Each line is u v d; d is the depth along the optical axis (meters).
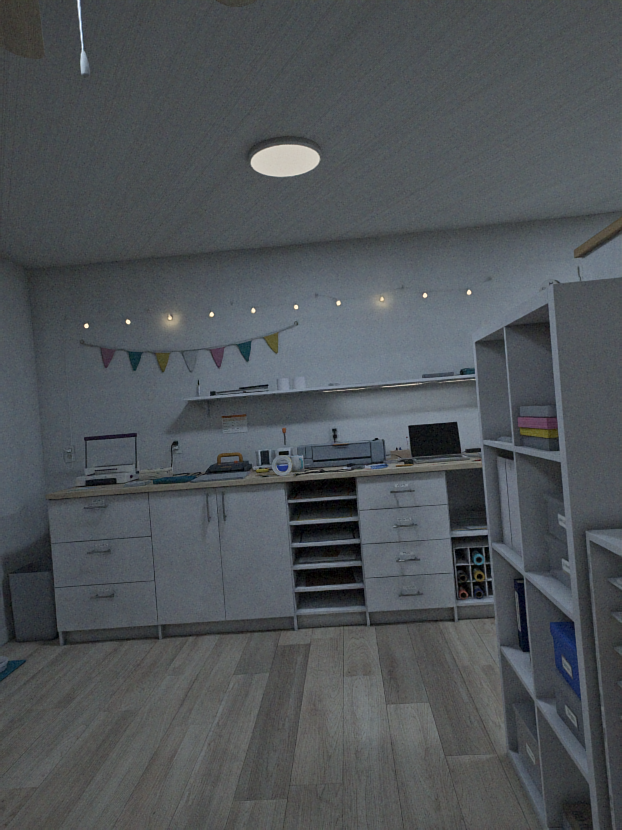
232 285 3.964
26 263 3.908
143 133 2.307
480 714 2.253
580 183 3.242
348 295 3.919
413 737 2.132
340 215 3.431
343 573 3.515
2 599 3.475
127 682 2.784
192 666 2.903
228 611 3.262
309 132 2.400
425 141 2.568
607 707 1.187
